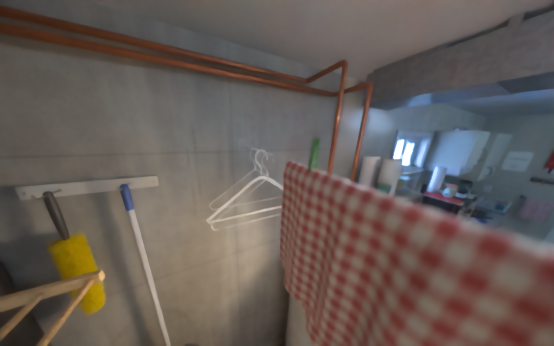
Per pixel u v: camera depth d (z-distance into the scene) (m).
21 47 0.409
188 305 0.873
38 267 0.543
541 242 2.165
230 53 0.628
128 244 0.651
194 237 0.777
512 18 0.457
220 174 0.748
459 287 0.104
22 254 0.516
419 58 0.658
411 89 0.692
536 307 0.082
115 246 0.632
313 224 0.257
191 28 0.545
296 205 0.298
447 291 0.109
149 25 0.504
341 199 0.195
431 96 0.685
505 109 1.820
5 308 0.335
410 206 0.136
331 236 0.222
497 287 0.092
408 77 0.698
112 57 0.486
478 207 2.382
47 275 0.560
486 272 0.095
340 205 0.197
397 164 0.951
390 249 0.151
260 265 1.049
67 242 0.505
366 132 1.179
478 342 0.103
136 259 0.682
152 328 0.811
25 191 0.472
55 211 0.475
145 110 0.557
